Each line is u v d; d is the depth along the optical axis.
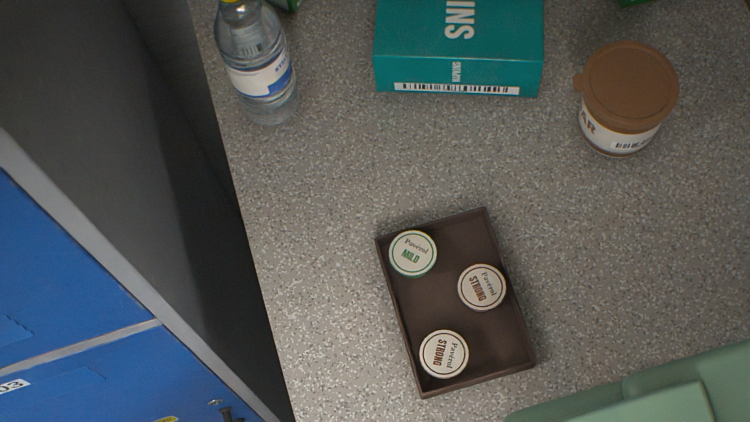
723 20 0.897
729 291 0.844
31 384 0.931
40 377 0.920
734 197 0.860
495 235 0.854
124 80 0.905
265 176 0.910
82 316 0.796
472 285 0.836
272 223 0.900
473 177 0.889
